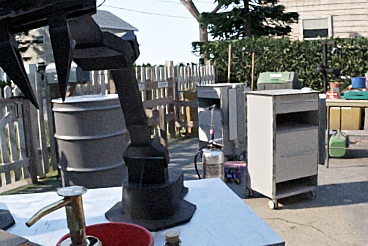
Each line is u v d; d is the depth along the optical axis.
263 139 2.822
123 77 0.726
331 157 4.266
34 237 0.759
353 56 6.363
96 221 0.847
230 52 7.251
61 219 0.860
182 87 6.346
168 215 0.845
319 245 2.167
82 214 0.270
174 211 0.859
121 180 3.250
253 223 0.806
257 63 7.244
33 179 3.659
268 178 2.807
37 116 3.812
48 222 0.841
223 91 4.148
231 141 4.294
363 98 3.584
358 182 3.295
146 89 5.186
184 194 0.997
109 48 0.589
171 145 5.367
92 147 3.043
